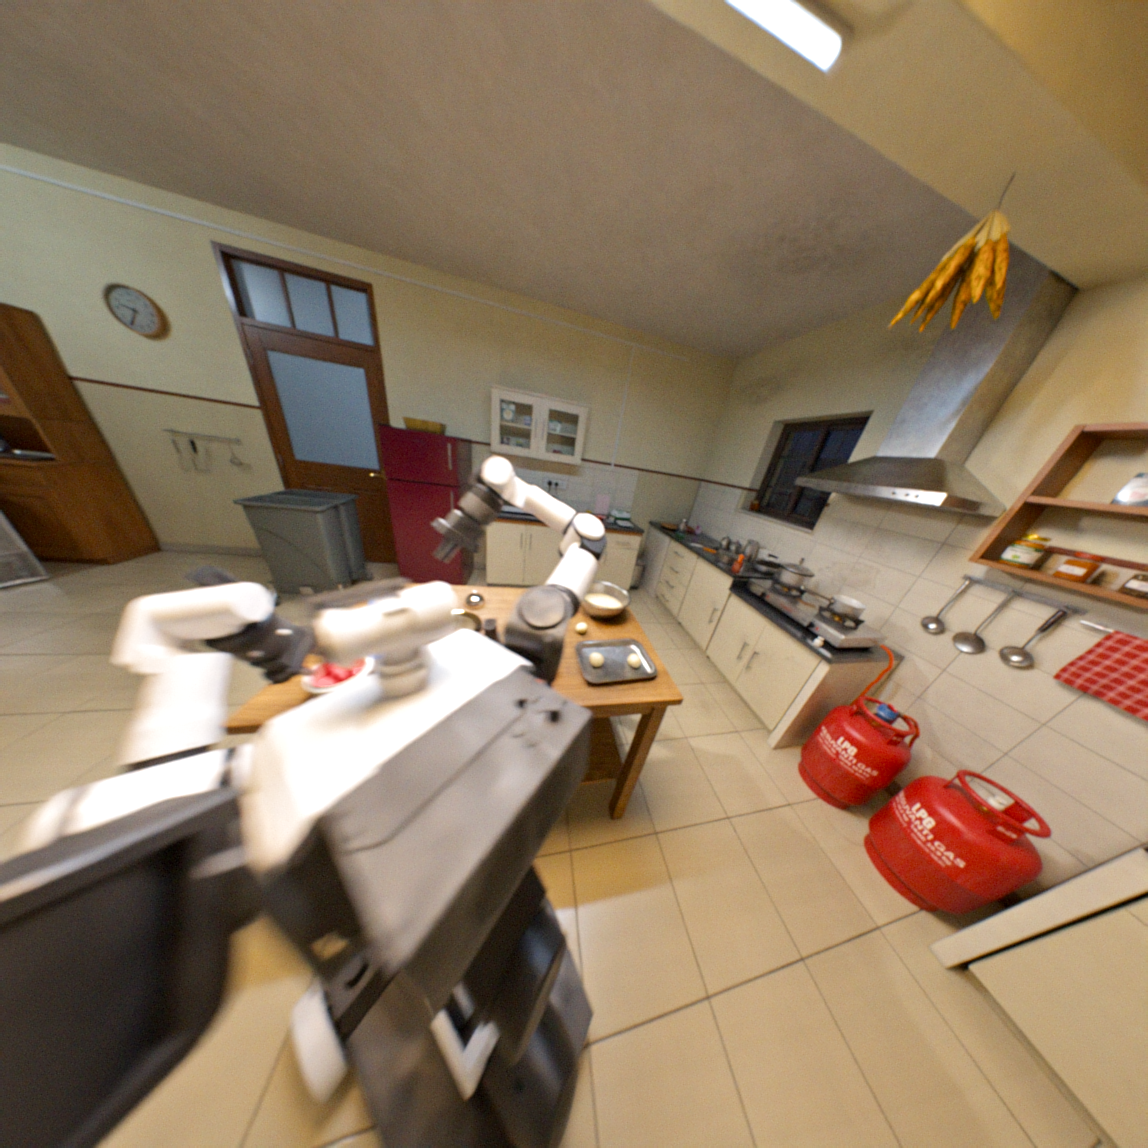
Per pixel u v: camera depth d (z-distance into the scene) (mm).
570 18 771
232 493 2476
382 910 150
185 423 2209
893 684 1494
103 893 147
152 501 2385
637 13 742
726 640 2070
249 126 1227
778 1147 630
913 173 764
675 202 1260
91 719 1211
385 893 156
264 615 440
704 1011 783
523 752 242
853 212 1162
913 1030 803
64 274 1775
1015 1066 770
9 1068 119
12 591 1813
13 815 914
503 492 640
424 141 1174
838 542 1812
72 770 1044
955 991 882
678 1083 682
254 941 774
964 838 922
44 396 1872
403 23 834
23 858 156
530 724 270
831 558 1848
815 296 1700
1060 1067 722
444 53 887
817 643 1412
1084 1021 696
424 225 1665
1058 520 1049
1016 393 1159
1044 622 1040
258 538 1880
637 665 922
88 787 279
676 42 782
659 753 1501
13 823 898
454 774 219
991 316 1098
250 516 1806
